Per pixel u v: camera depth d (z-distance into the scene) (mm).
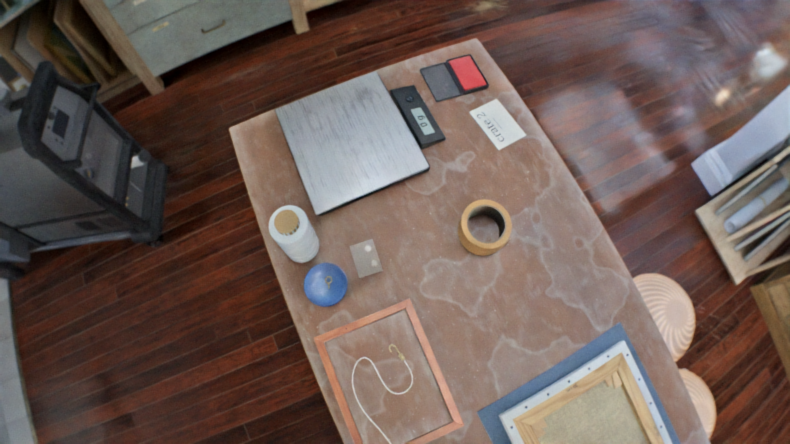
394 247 837
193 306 1539
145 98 1893
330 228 849
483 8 2105
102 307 1524
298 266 821
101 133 1236
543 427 704
